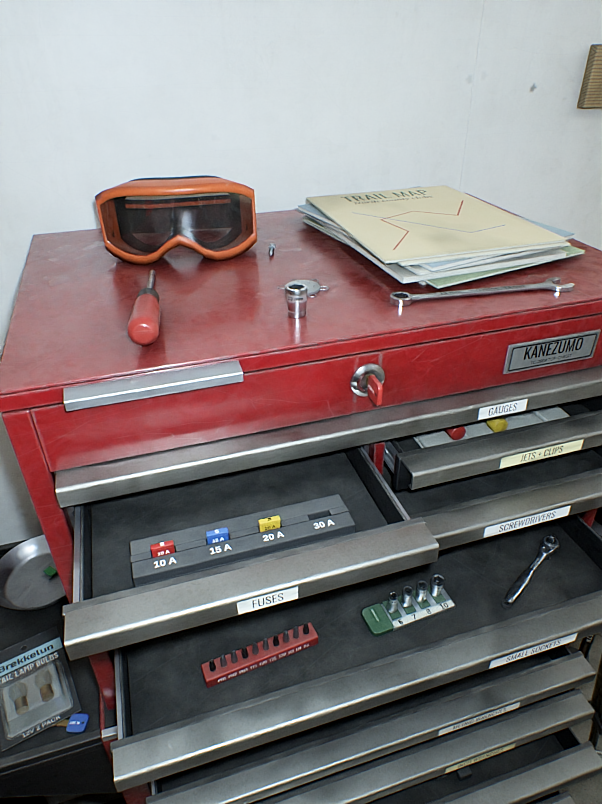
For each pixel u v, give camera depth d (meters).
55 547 0.529
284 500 0.575
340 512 0.540
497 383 0.592
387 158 0.903
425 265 0.586
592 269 0.635
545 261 0.640
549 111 0.945
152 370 0.465
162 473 0.493
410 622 0.665
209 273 0.639
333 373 0.522
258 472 0.611
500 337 0.560
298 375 0.512
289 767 0.695
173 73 0.757
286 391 0.517
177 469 0.495
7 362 0.473
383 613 0.673
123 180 0.805
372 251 0.609
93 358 0.477
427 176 0.939
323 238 0.740
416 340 0.530
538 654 0.873
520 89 0.911
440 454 0.574
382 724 0.736
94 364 0.469
